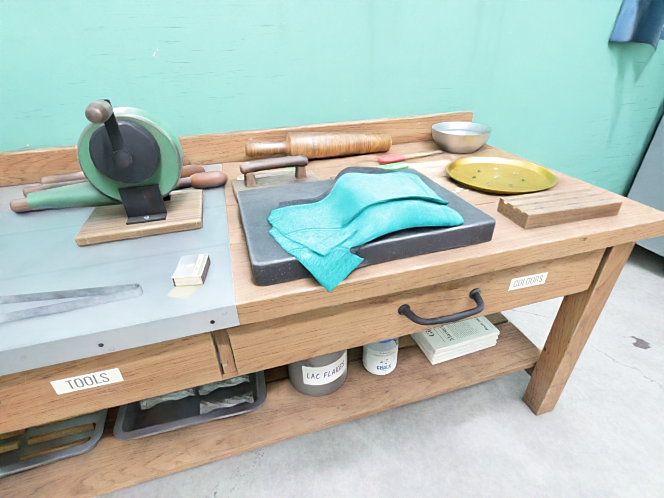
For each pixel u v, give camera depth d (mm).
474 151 924
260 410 771
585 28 1026
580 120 1185
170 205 634
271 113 895
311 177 731
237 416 761
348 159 900
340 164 867
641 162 1370
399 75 940
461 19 914
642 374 982
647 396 924
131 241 558
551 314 1195
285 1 787
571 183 728
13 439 726
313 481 766
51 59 722
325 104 922
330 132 890
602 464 783
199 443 712
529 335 1116
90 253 529
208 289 448
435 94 994
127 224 570
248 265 494
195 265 468
